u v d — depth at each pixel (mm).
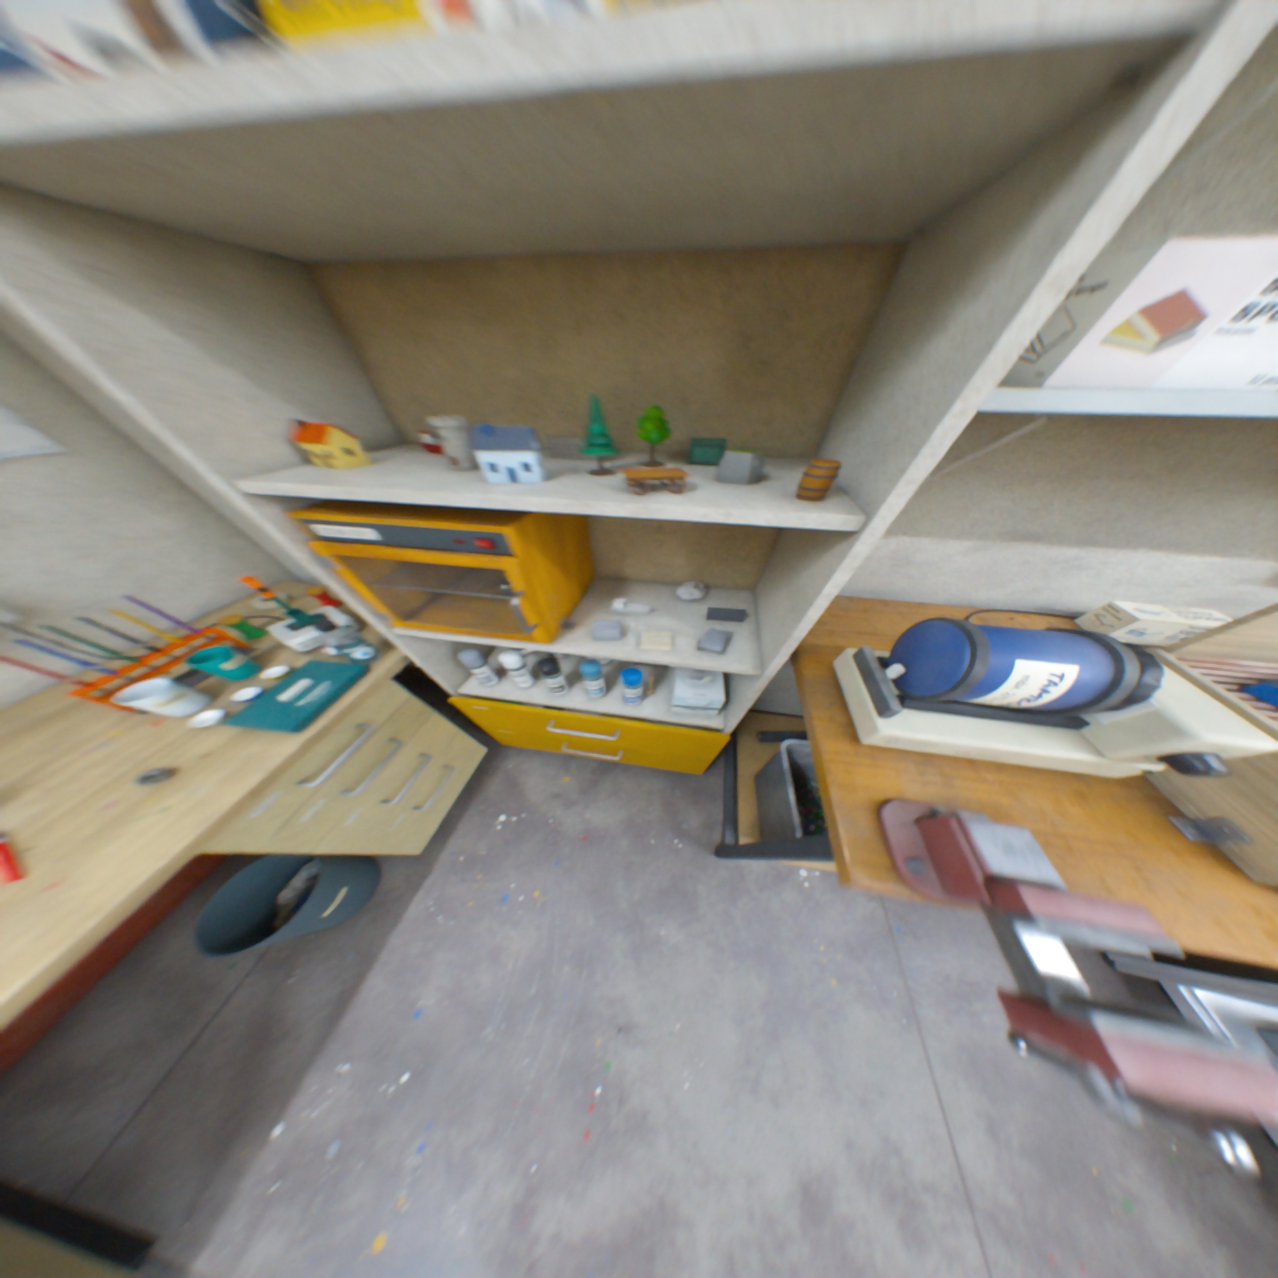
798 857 493
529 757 1272
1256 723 335
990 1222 580
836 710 480
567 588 642
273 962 827
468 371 492
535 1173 612
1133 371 294
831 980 810
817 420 475
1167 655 409
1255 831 324
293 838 599
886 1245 564
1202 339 274
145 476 733
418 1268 547
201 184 243
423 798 927
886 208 269
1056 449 467
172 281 328
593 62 150
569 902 925
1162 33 130
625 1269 547
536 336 446
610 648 610
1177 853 339
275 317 405
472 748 1124
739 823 961
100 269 290
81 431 649
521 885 955
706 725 818
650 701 869
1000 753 384
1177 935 289
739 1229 574
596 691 843
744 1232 572
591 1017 761
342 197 260
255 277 382
